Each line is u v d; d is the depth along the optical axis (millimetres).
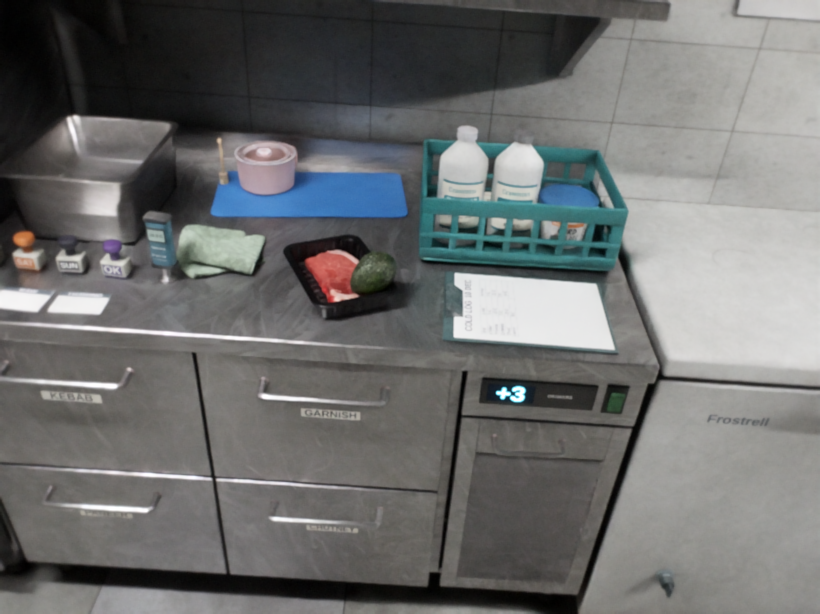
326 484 1453
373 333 1252
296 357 1238
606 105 1738
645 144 1792
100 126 1594
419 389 1287
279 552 1579
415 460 1396
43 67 1622
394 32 1654
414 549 1558
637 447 1373
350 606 1747
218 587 1767
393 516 1496
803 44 1641
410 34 1656
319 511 1494
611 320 1330
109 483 1463
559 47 1657
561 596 1805
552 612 1767
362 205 1638
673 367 1249
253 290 1338
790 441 1350
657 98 1724
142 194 1443
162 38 1679
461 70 1700
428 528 1514
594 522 1493
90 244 1435
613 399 1276
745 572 1588
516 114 1758
